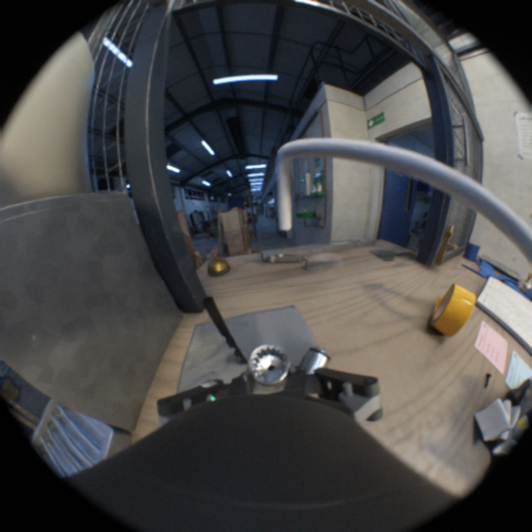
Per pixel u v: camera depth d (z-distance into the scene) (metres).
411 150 0.973
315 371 0.080
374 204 1.265
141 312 0.129
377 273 0.311
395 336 0.141
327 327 0.190
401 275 0.281
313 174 1.590
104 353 0.056
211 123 3.887
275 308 0.246
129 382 0.068
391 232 1.432
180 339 0.179
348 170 1.140
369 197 1.285
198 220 11.384
